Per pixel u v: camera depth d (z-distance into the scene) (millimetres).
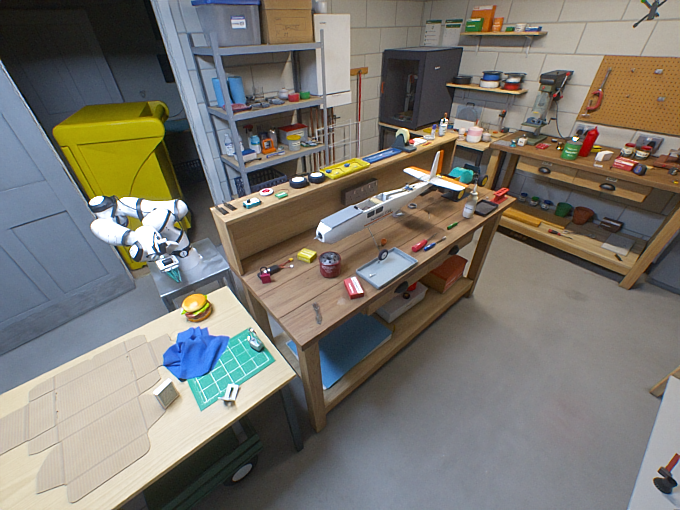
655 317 2232
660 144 2396
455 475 1478
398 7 3134
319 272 1370
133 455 913
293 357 1805
